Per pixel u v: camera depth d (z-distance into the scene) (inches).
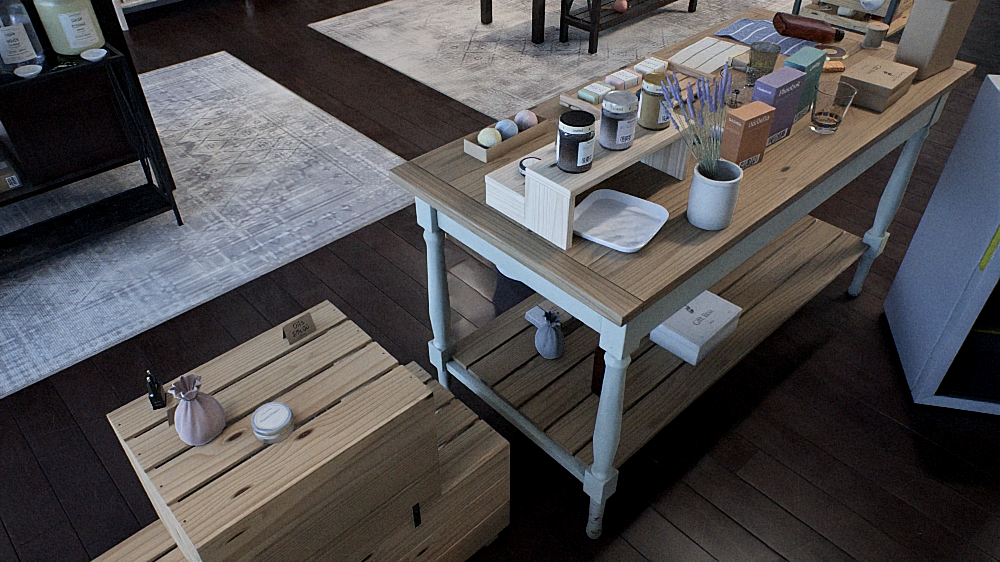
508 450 65.78
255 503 46.06
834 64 82.23
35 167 110.44
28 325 99.23
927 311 86.29
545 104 76.65
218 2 199.28
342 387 53.55
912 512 76.34
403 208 120.99
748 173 65.55
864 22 132.57
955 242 81.47
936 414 86.38
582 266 55.28
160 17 190.40
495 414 86.67
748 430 84.61
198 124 144.08
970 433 84.23
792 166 66.41
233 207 121.20
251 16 191.00
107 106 113.45
